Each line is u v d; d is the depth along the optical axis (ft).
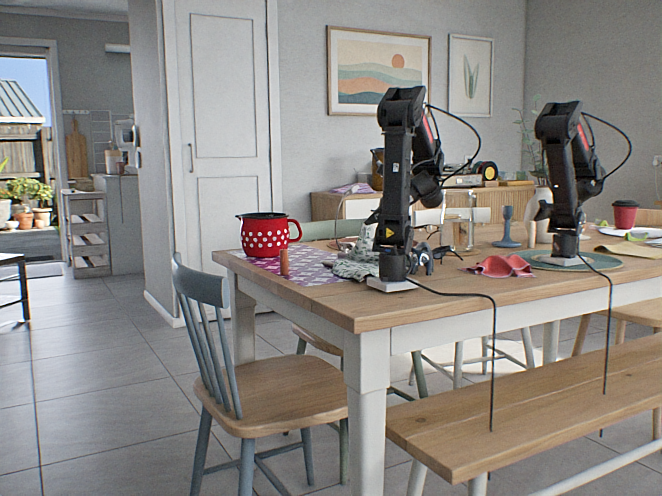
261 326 11.744
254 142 12.029
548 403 4.570
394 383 8.747
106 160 18.544
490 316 4.311
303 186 12.695
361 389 3.802
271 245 5.567
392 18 13.197
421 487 4.563
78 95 18.561
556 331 8.441
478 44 14.439
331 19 12.474
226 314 12.248
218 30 11.358
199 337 4.480
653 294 5.279
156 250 12.661
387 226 4.220
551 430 4.127
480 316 4.261
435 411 4.467
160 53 10.886
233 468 6.430
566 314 4.725
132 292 14.818
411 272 4.797
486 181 13.507
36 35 17.760
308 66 12.367
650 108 12.381
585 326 7.675
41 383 8.910
